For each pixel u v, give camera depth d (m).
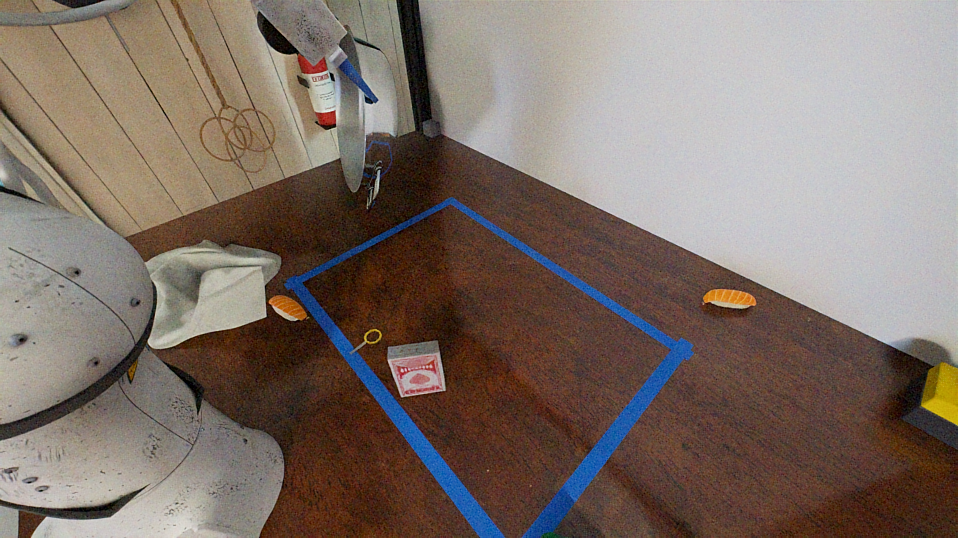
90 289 0.164
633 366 0.509
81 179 0.980
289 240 0.737
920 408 0.426
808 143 0.482
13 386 0.147
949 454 0.416
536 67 0.736
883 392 0.472
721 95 0.528
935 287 0.458
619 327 0.558
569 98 0.714
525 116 0.819
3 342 0.141
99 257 0.171
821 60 0.437
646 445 0.432
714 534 0.369
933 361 0.495
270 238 0.743
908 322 0.494
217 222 0.790
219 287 0.603
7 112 0.843
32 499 0.235
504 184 0.872
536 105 0.782
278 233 0.755
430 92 1.035
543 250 0.693
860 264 0.503
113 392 0.227
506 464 0.421
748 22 0.469
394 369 0.439
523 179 0.887
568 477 0.410
